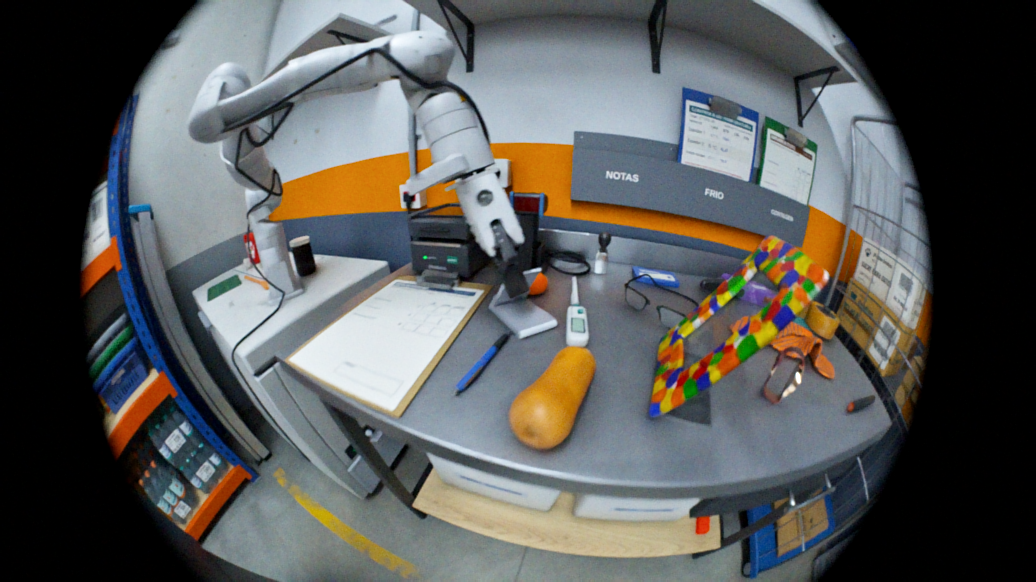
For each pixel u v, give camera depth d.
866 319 0.213
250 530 0.372
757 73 0.287
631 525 0.546
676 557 0.474
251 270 0.788
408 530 0.665
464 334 0.375
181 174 0.441
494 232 0.300
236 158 0.228
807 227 0.408
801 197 0.371
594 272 0.595
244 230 0.942
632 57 0.419
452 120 0.253
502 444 0.216
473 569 0.549
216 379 0.779
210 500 0.306
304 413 0.507
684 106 0.411
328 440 0.579
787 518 0.283
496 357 0.331
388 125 0.681
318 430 0.547
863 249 0.232
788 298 0.130
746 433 0.181
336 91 0.209
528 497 0.589
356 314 0.409
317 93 0.198
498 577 0.523
